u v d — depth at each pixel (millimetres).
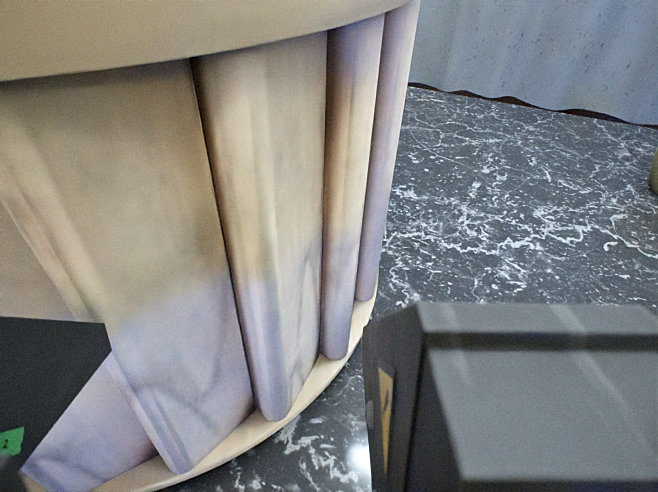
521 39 629
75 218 112
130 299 139
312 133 161
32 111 93
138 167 119
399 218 434
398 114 222
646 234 433
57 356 109
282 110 133
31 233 109
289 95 134
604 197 481
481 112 639
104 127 106
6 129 91
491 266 387
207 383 200
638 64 600
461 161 526
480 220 438
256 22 98
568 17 582
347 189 189
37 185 101
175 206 135
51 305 142
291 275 187
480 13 622
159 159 123
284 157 144
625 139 594
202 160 135
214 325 182
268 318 183
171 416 190
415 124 598
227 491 238
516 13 598
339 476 247
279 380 222
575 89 640
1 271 126
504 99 821
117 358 150
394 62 202
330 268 227
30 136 95
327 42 151
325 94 162
